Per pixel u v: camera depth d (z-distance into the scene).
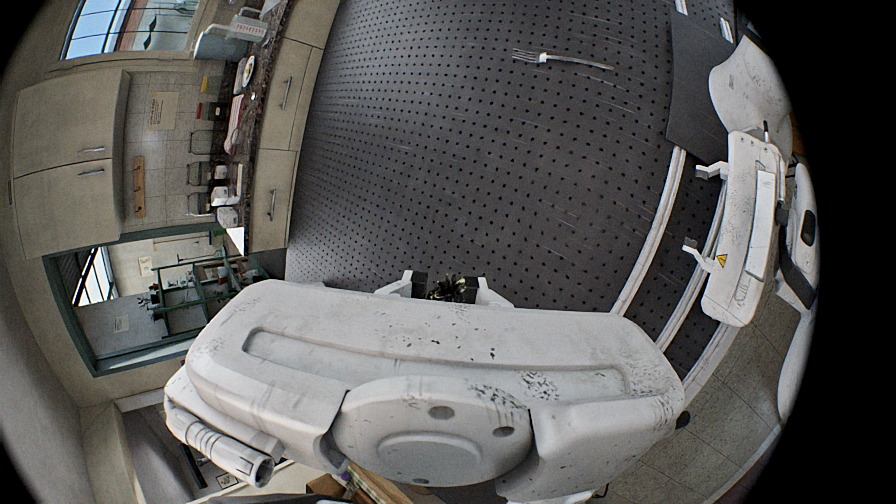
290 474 1.264
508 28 0.360
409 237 0.622
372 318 0.101
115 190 0.689
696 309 0.219
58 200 0.429
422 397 0.053
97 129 0.484
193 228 1.263
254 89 0.787
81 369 0.791
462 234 0.534
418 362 0.083
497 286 0.490
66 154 0.398
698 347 0.210
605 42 0.246
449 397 0.052
